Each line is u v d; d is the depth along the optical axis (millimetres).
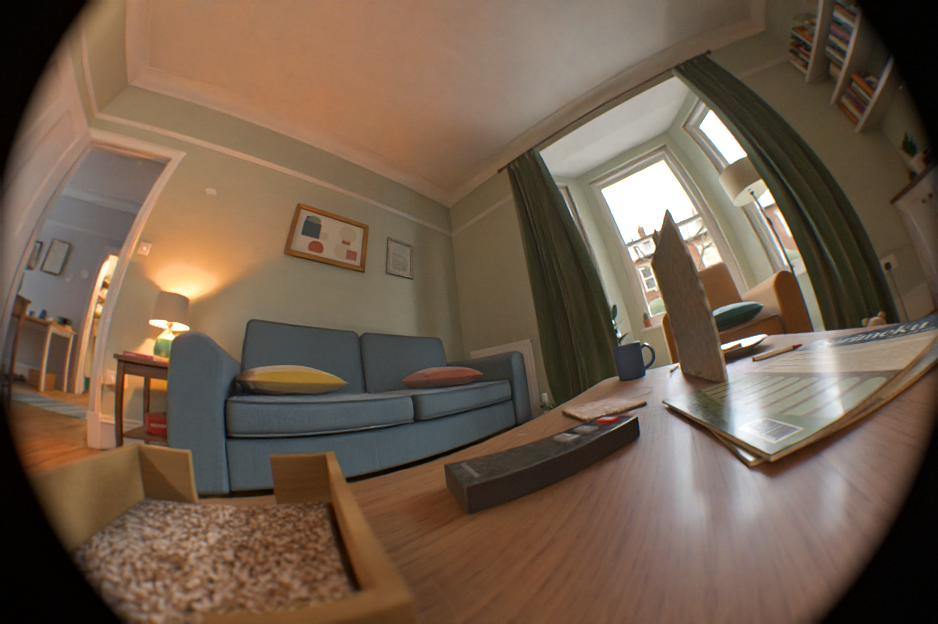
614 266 2255
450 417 1119
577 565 51
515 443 235
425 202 2915
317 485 87
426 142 2325
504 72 1644
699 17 774
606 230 2364
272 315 1336
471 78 1686
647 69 1420
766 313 784
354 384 1344
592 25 1156
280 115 1566
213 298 1049
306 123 1751
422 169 2689
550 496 111
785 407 73
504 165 2471
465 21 1187
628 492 91
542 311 1863
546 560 58
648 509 70
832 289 494
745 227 1287
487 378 1687
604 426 172
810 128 495
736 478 57
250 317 1216
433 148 2417
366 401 842
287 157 1670
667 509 64
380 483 149
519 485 119
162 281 792
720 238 1557
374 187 2369
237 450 454
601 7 989
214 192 1139
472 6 1072
